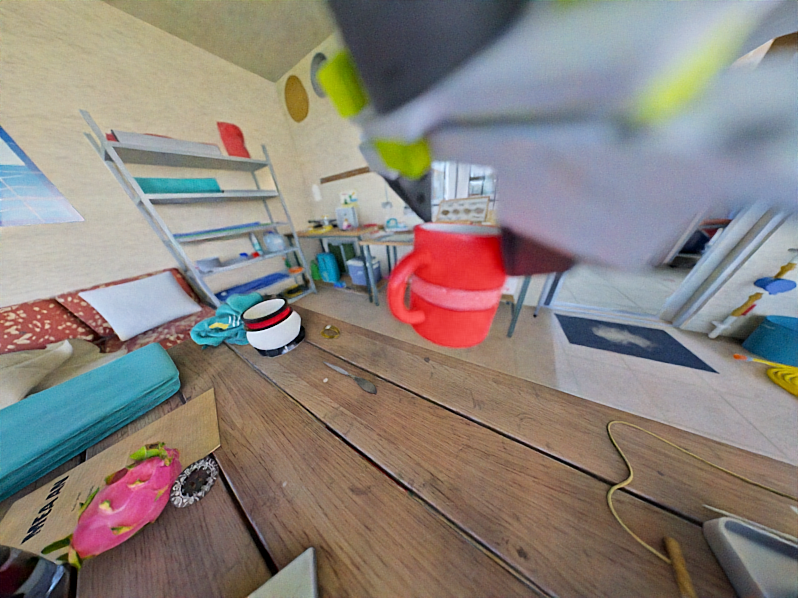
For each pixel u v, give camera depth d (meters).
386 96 0.054
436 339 0.141
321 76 0.085
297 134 2.158
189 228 1.604
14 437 0.286
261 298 0.558
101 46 1.103
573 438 0.247
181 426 0.312
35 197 1.012
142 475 0.192
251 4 1.205
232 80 1.674
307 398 0.346
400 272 0.107
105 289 1.177
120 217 1.280
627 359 1.108
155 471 0.199
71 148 1.081
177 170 1.481
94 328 1.194
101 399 0.342
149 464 0.196
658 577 0.150
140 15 1.177
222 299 1.642
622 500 0.192
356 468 0.243
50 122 1.014
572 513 0.188
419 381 0.358
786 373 0.920
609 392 0.943
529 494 0.205
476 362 1.220
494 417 0.284
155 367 0.408
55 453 0.272
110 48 1.130
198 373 0.429
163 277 1.389
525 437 0.255
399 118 0.053
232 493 0.239
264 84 1.899
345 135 1.868
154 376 0.382
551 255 0.060
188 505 0.213
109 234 1.252
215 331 0.504
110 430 0.312
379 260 2.303
